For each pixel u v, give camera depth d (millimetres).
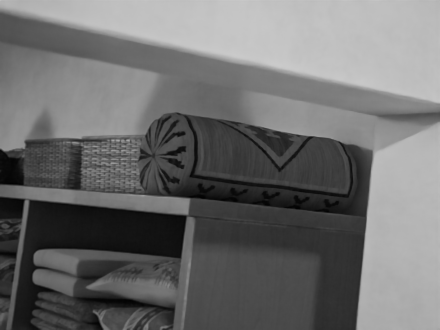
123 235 2248
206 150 1622
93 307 1878
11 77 3792
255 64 859
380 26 949
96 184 2155
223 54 835
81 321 1867
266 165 1692
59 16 744
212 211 1504
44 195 2006
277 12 873
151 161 1665
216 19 832
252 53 854
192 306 1474
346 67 920
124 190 1970
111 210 2232
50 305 1989
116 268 1925
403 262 1058
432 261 1021
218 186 1647
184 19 812
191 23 817
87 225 2194
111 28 770
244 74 915
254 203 1727
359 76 929
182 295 1475
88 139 2100
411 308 1036
